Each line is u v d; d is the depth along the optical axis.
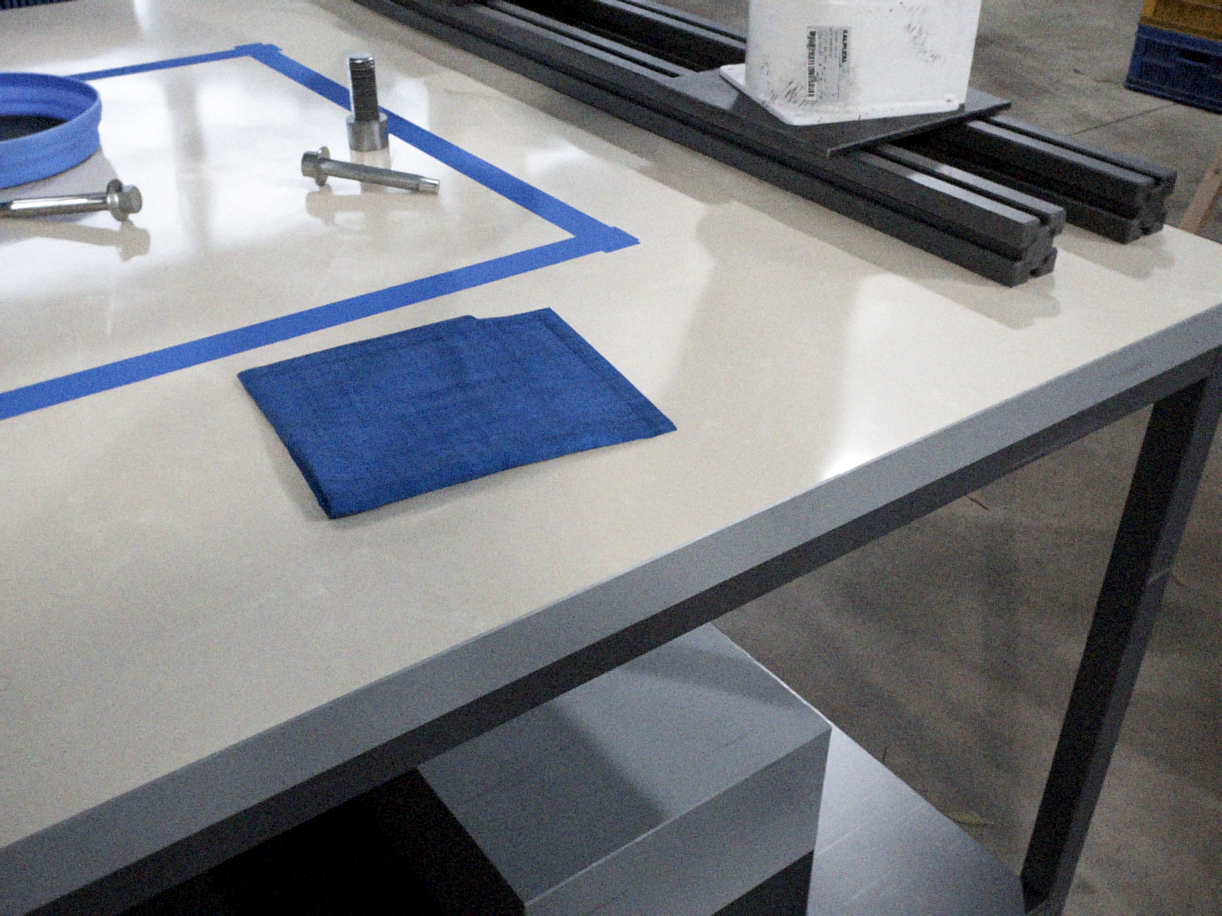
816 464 0.570
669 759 0.977
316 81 1.058
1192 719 1.546
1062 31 4.320
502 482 0.555
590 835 0.914
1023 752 1.497
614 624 0.516
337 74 1.077
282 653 0.460
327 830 1.103
